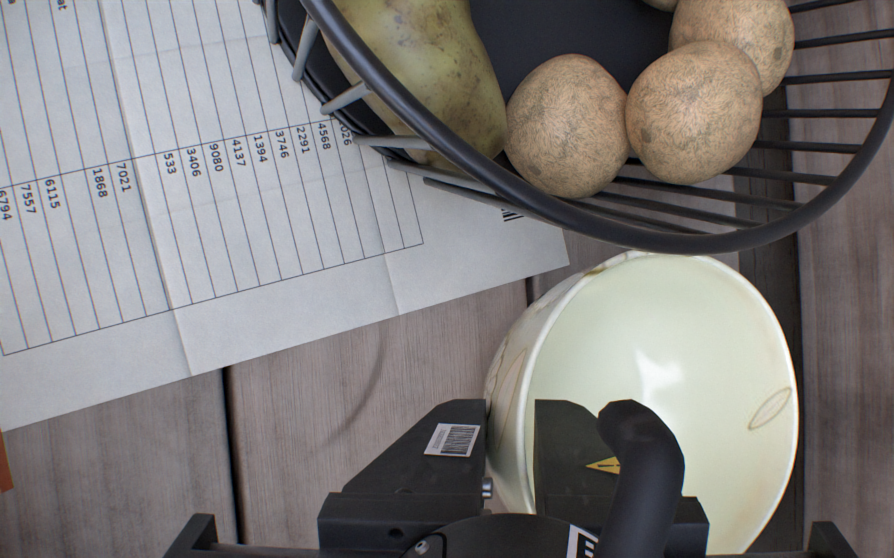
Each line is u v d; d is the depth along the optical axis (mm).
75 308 219
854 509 327
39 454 215
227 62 240
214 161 238
